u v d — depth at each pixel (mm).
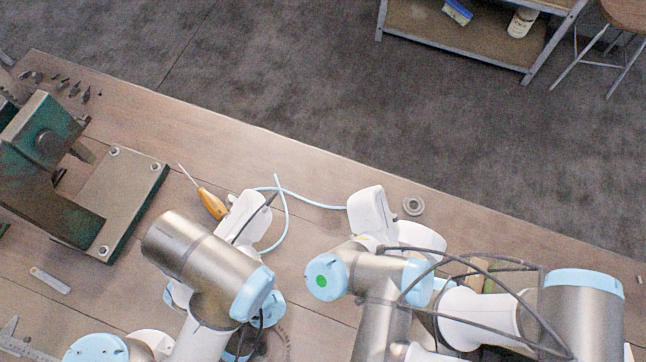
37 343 789
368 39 2199
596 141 1954
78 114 972
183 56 2151
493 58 2009
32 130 597
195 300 529
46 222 700
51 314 810
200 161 944
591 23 2047
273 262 852
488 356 770
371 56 2154
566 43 2191
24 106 592
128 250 861
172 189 916
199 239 533
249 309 507
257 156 950
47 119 615
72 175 930
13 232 876
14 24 2236
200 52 2162
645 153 1929
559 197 1840
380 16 2041
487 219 890
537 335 447
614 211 1814
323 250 862
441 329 586
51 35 2206
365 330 509
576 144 1947
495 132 1973
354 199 704
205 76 2101
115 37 2202
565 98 2051
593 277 433
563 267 849
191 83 2083
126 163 908
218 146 960
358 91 2066
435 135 1965
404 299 517
